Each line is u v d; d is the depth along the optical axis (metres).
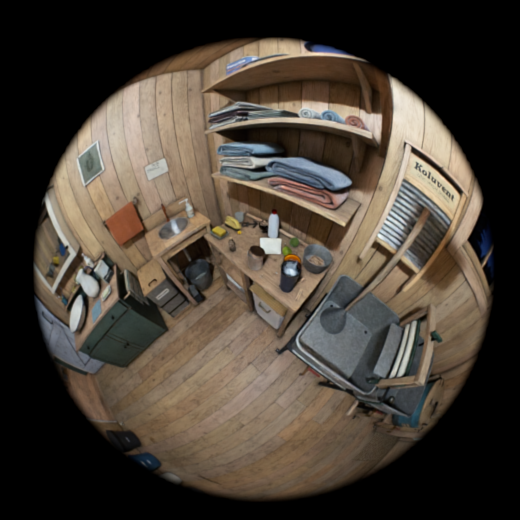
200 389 0.942
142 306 1.018
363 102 0.166
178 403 0.801
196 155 0.929
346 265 0.796
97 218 0.522
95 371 0.586
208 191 1.281
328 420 0.720
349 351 0.727
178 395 0.859
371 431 0.461
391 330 0.512
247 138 0.672
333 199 0.409
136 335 0.906
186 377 0.998
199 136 0.808
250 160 0.531
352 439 0.474
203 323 1.365
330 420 0.716
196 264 1.596
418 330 0.350
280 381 1.030
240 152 0.511
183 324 1.340
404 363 0.303
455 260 0.199
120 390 0.644
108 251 0.736
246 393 0.958
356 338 0.774
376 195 0.437
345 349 0.739
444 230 0.210
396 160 0.267
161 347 1.150
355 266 0.747
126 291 0.847
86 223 0.438
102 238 0.637
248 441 0.620
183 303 1.371
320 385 0.975
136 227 0.833
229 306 1.493
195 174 1.055
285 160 0.442
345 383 0.452
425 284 0.406
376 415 0.476
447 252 0.241
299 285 0.749
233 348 1.223
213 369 1.083
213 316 1.418
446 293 0.286
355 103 0.194
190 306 1.472
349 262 0.767
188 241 1.004
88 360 0.499
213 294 1.578
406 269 0.484
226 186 1.164
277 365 1.127
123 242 0.782
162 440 0.399
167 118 0.480
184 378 0.988
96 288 0.599
